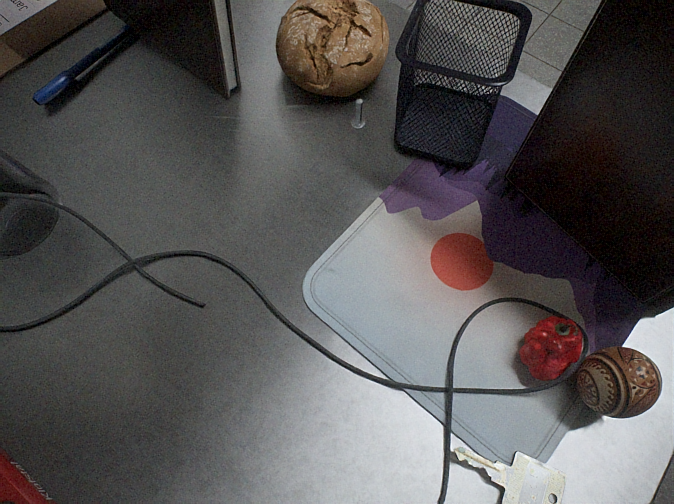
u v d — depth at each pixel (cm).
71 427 33.3
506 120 43.8
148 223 39.5
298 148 42.6
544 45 169.5
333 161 42.1
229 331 36.1
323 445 33.1
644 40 25.8
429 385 34.5
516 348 35.6
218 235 39.2
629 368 29.5
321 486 32.1
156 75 45.6
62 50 46.6
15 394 34.1
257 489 32.0
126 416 33.6
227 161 42.0
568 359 32.8
